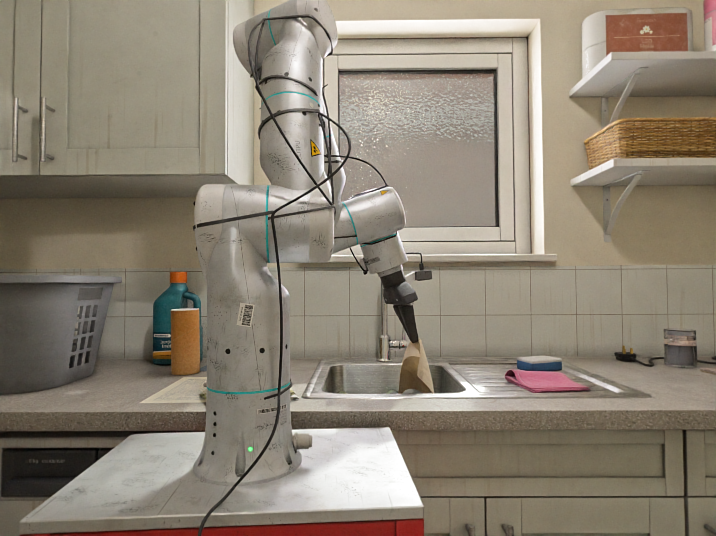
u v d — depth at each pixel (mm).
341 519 546
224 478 614
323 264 1515
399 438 915
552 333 1494
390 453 724
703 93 1494
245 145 1411
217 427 638
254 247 656
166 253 1521
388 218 964
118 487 608
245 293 636
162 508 550
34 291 1012
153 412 880
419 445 922
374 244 1056
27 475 920
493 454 920
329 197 672
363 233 962
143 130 1216
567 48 1529
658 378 1157
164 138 1215
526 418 874
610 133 1329
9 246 1526
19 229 1527
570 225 1511
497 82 1656
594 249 1508
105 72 1222
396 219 970
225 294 638
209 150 1205
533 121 1596
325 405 918
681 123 1274
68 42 1221
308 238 658
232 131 1267
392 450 737
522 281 1500
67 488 606
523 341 1495
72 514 537
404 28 1586
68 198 1529
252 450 629
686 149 1283
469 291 1501
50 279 1014
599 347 1492
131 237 1523
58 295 1051
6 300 999
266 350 645
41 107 1168
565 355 1492
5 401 963
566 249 1509
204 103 1209
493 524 908
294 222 650
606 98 1518
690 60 1270
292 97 716
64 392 1041
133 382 1143
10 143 1218
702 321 1491
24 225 1528
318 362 1418
